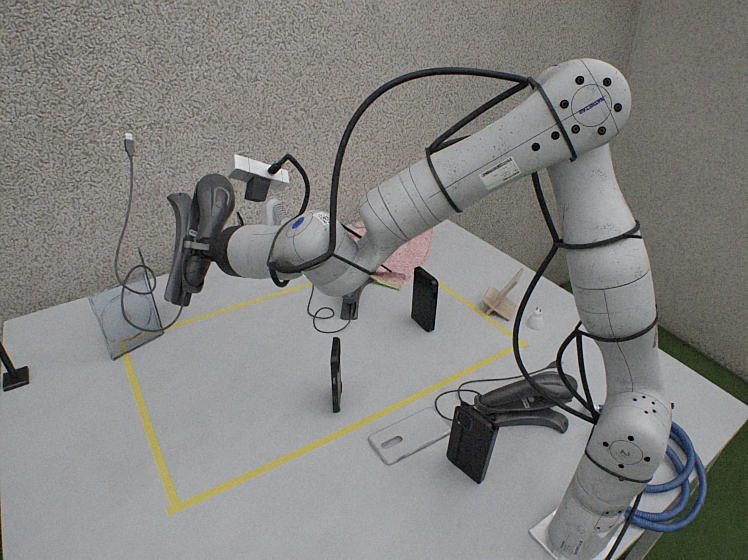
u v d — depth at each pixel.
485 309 1.325
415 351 1.172
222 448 0.913
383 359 1.145
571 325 1.272
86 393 1.012
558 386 0.931
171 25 1.166
